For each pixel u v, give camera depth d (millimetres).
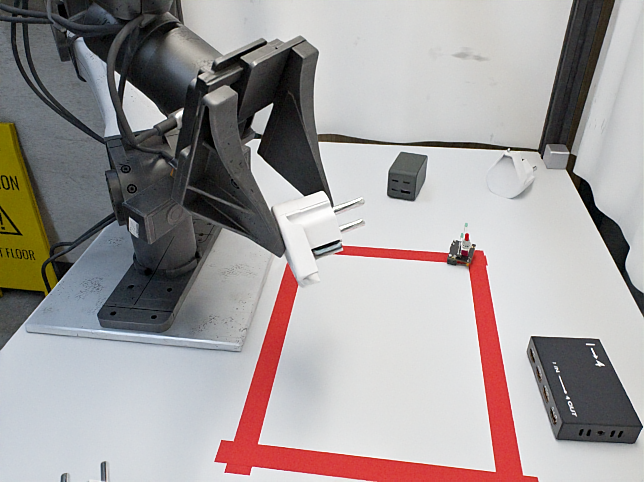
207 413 441
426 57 802
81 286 561
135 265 562
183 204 380
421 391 457
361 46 809
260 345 503
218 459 405
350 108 871
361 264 605
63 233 1800
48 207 1748
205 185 369
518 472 394
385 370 476
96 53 389
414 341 505
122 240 631
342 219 684
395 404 446
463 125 858
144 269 553
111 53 329
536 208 701
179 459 406
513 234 651
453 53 799
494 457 404
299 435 422
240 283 562
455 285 573
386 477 392
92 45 383
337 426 429
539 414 436
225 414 440
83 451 413
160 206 412
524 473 394
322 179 409
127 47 360
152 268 552
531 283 574
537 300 551
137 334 502
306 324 526
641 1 633
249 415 438
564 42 743
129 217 415
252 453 409
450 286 571
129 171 473
